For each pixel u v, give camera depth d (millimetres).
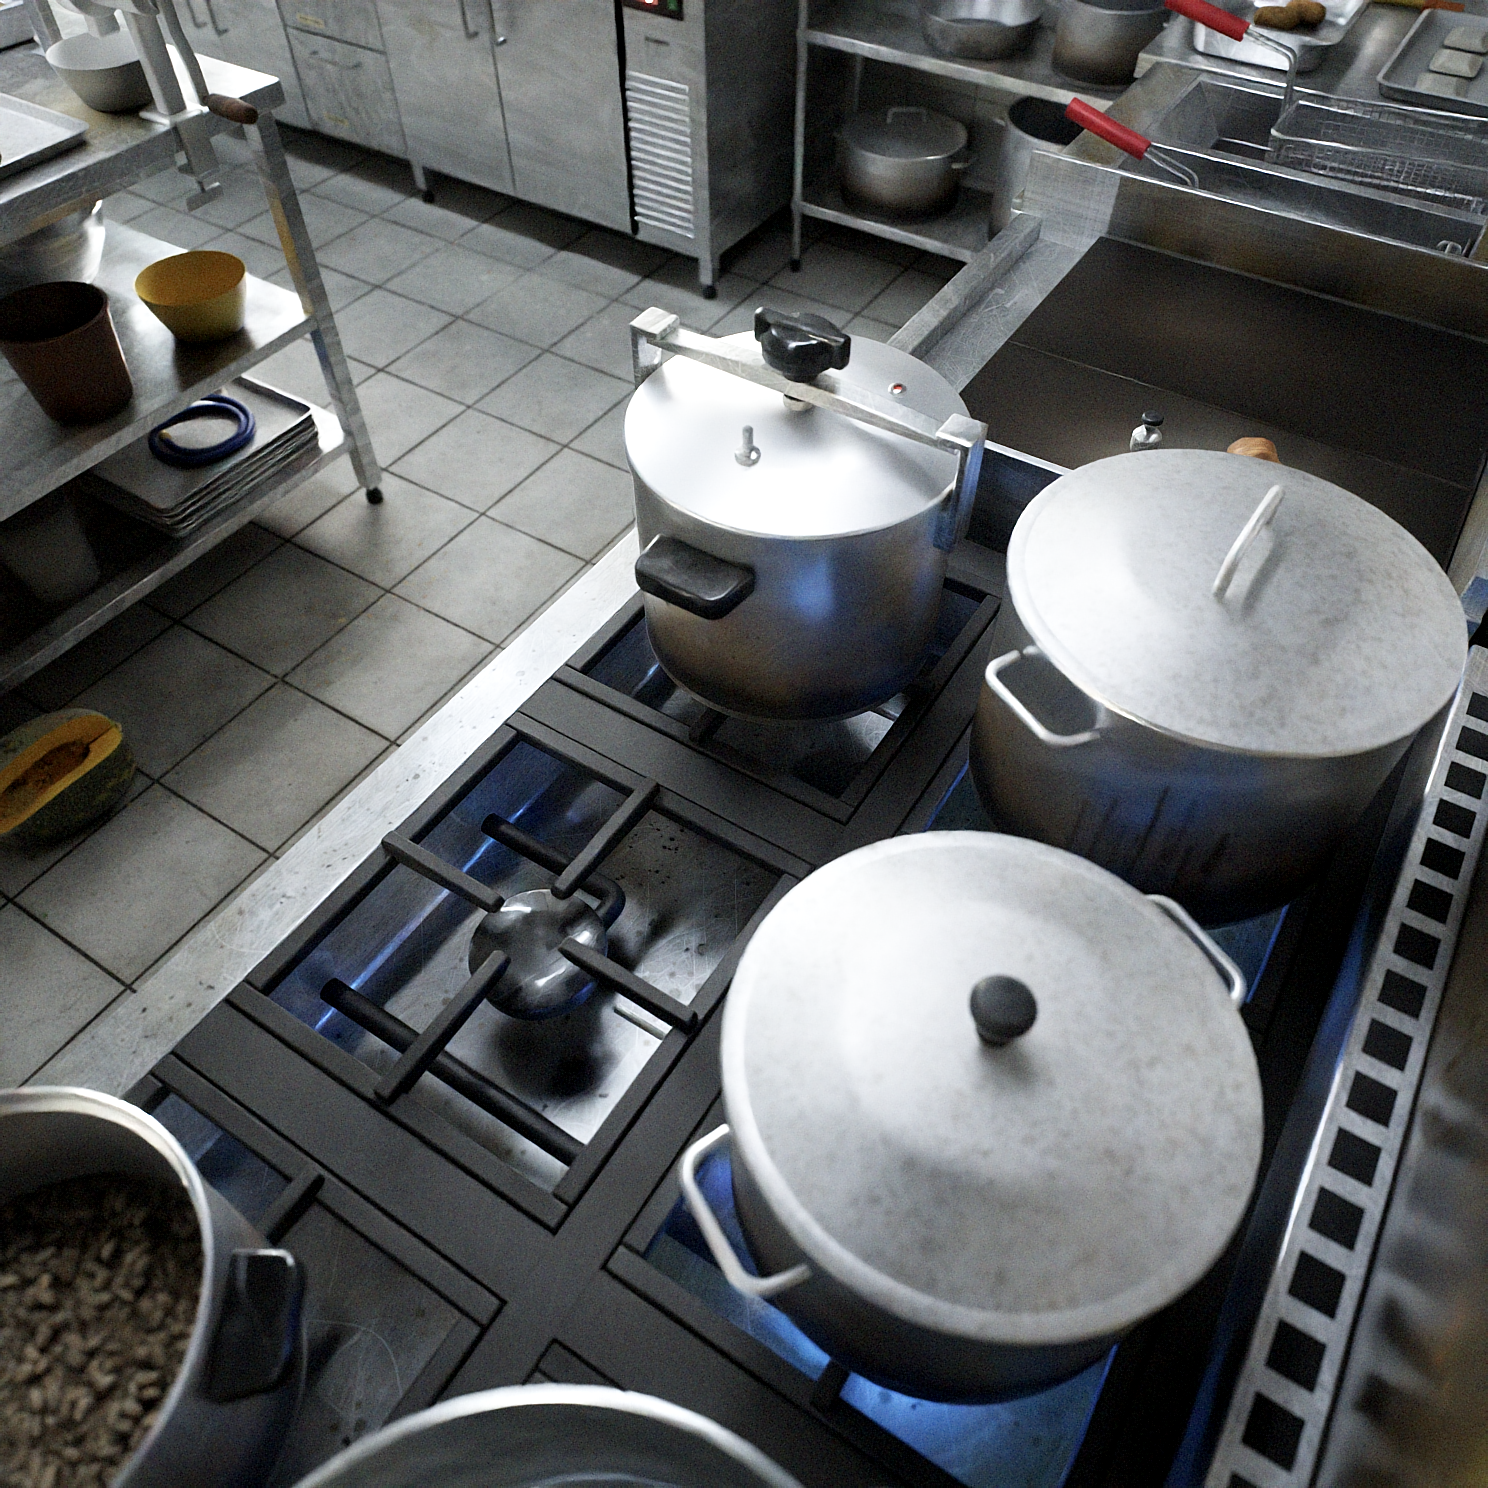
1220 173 1729
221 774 2103
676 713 1220
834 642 919
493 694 1042
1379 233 1668
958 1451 791
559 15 2801
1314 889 910
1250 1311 643
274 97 1948
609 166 3018
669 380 941
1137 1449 667
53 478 1921
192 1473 553
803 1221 559
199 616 2366
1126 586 765
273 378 2918
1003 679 839
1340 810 772
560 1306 715
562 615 1108
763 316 855
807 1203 563
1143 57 1984
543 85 2962
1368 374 1354
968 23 2815
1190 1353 700
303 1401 808
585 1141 927
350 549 2501
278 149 2017
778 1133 583
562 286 3214
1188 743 710
